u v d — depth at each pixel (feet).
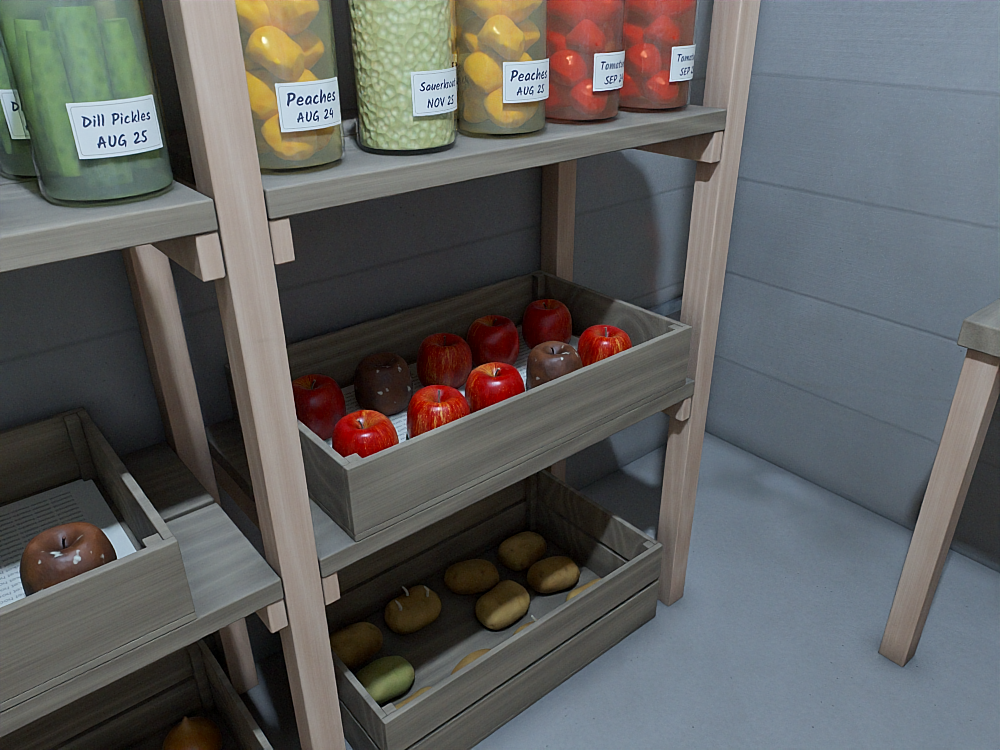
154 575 2.104
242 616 2.344
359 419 2.801
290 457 2.254
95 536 2.217
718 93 3.003
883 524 4.752
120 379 2.932
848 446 4.859
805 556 4.501
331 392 3.003
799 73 4.394
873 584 4.287
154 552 2.080
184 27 1.688
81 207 1.797
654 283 4.849
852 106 4.220
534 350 3.285
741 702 3.603
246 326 2.021
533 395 2.845
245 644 3.592
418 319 3.605
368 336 3.457
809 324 4.817
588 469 5.095
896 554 4.505
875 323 4.484
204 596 2.324
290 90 1.964
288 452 2.243
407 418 2.945
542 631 3.441
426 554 4.207
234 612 2.320
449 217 3.653
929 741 3.406
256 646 3.815
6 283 2.580
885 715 3.529
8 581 2.353
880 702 3.592
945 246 4.063
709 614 4.102
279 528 2.318
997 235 3.859
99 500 2.716
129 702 3.326
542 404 2.896
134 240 1.770
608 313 3.695
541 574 4.130
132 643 2.134
